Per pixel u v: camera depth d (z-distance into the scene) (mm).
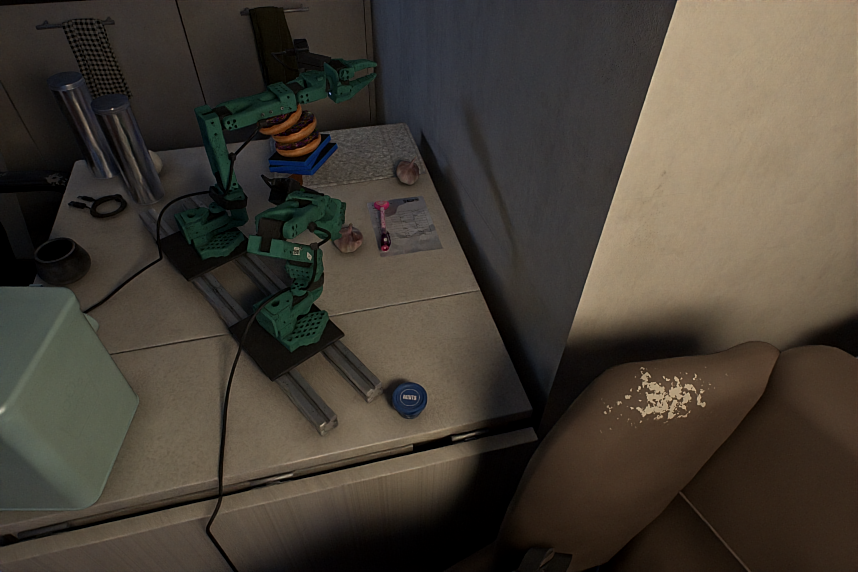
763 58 511
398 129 1407
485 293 1117
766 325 884
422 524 974
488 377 884
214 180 1244
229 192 971
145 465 768
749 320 858
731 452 596
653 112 523
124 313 962
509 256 941
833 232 744
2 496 692
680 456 590
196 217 980
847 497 501
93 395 721
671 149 563
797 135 594
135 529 741
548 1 660
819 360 531
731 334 876
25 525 719
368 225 1144
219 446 791
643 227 638
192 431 806
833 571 521
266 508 781
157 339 923
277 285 976
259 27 1801
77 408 687
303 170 1225
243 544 847
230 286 1013
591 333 771
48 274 974
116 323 946
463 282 1033
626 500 631
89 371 711
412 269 1055
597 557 777
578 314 730
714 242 693
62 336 651
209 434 804
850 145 627
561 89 664
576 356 805
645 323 788
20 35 1701
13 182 1281
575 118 642
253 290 1007
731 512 604
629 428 546
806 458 527
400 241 1111
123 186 1221
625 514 663
